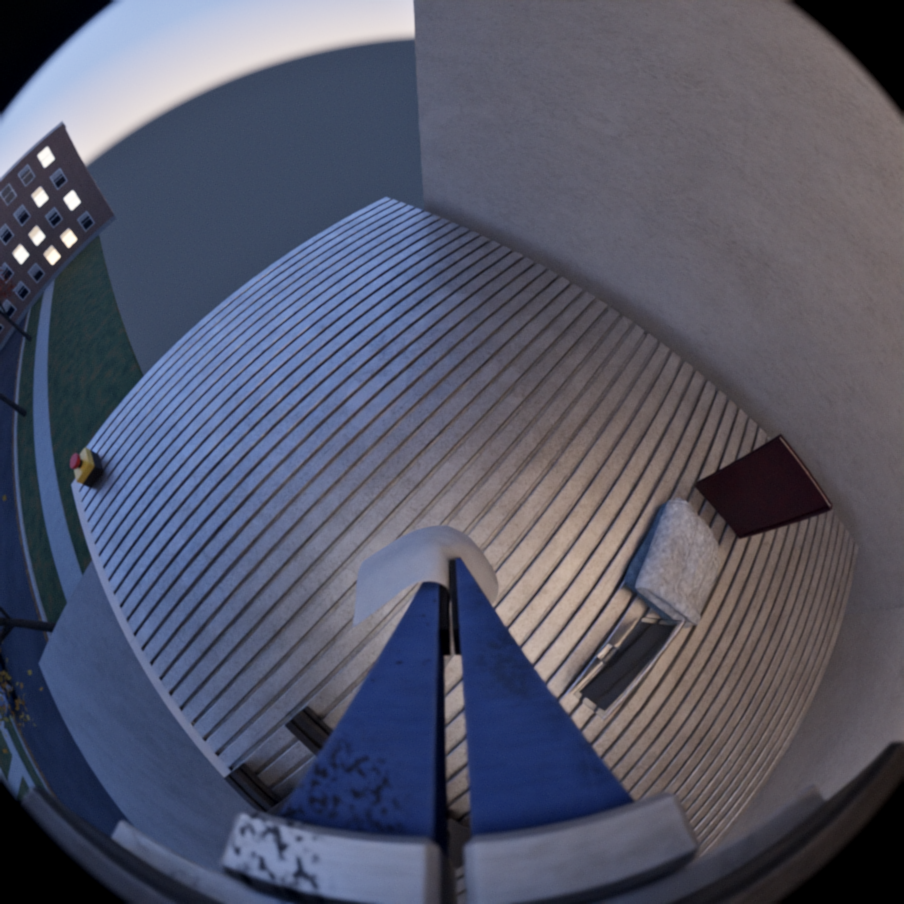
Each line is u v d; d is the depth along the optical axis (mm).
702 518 549
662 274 680
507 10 321
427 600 84
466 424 622
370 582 112
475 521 566
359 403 638
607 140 504
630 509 559
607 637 481
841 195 221
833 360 444
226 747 386
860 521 546
